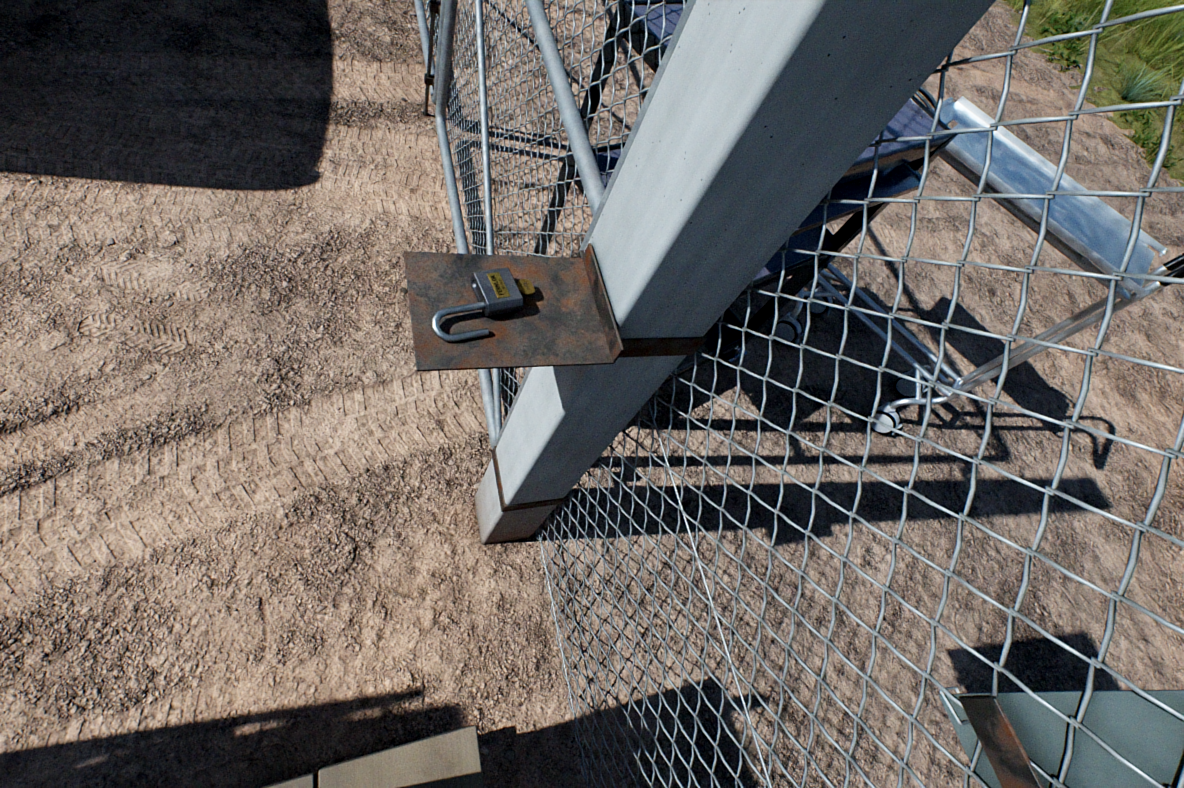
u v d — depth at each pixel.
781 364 2.312
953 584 2.016
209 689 1.249
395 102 2.392
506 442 1.241
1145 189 0.346
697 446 1.978
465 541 1.572
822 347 2.442
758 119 0.453
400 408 1.710
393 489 1.583
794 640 1.726
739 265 0.631
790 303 2.527
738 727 1.549
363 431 1.639
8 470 1.340
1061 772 0.407
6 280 1.553
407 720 1.328
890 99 0.467
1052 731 0.416
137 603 1.287
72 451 1.397
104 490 1.375
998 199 1.708
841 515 2.019
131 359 1.546
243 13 2.375
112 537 1.334
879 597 1.895
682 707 1.530
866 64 0.431
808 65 0.419
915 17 0.405
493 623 1.489
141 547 1.340
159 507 1.391
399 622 1.423
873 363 2.491
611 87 2.964
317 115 2.216
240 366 1.626
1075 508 2.411
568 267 0.744
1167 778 0.361
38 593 1.246
